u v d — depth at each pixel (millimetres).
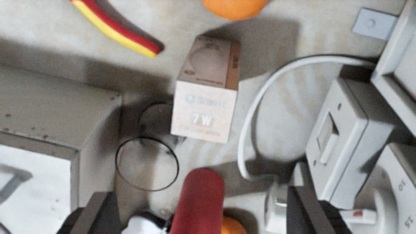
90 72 382
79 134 308
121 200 468
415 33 258
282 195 369
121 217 483
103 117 340
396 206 214
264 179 416
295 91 369
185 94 253
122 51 367
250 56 356
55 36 366
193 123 264
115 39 344
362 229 227
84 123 324
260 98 364
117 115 391
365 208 229
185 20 345
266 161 415
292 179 386
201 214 359
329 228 98
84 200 338
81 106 348
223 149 413
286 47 348
